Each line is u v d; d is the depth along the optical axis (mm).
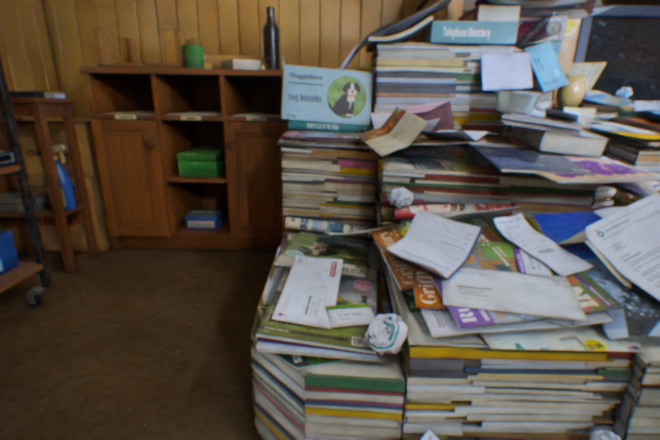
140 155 1567
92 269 1516
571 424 641
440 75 1207
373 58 1265
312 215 1131
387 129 1037
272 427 735
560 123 970
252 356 724
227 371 959
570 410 632
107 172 1587
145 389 895
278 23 1808
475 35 1152
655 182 973
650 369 583
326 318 703
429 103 1155
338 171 1091
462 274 704
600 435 607
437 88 1217
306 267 844
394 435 651
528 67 1167
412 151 1058
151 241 1736
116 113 1556
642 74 1503
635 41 1473
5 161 1076
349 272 841
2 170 1057
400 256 711
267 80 1823
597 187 1039
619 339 612
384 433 650
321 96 1229
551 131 985
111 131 1543
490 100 1225
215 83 1864
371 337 627
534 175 1004
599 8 1221
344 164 1086
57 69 1878
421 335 620
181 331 1121
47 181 1446
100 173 1589
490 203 995
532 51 1186
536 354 601
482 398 627
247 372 957
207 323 1164
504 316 610
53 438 763
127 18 1807
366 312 730
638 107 1382
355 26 1808
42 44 1782
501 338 610
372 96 1244
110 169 1590
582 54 1479
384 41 1164
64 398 864
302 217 1132
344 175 1092
